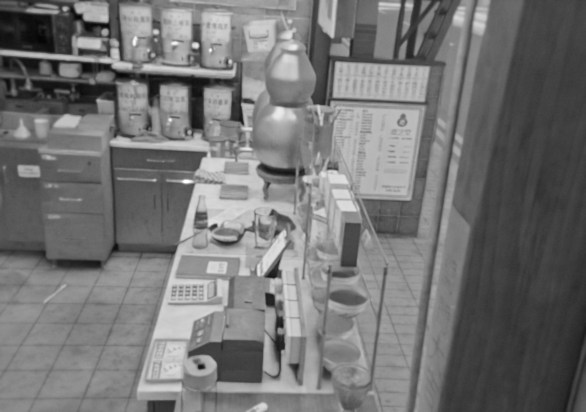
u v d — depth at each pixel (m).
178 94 3.878
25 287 3.732
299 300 1.740
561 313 0.677
